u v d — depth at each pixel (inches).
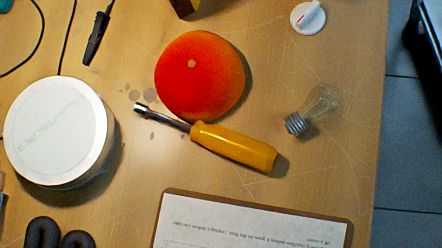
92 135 33.55
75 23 37.36
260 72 35.22
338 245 32.35
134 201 34.42
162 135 35.08
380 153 68.85
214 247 33.12
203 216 33.57
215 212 33.55
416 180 67.66
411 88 70.07
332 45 35.07
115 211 34.42
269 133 34.37
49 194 35.11
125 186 34.67
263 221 33.12
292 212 33.11
